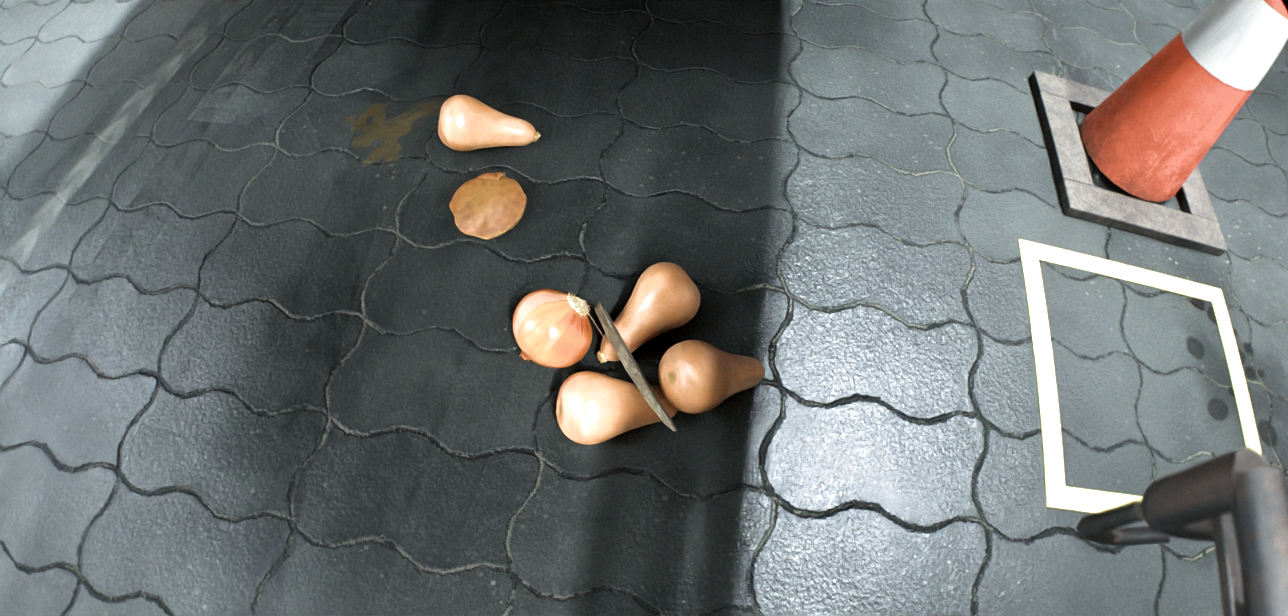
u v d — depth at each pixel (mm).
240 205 722
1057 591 551
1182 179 717
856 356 654
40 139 779
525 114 788
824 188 749
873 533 576
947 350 660
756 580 557
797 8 904
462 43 848
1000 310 684
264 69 829
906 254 712
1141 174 725
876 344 661
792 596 551
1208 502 156
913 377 646
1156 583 552
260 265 685
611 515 579
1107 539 227
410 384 628
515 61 832
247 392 619
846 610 546
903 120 807
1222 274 725
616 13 882
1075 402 638
